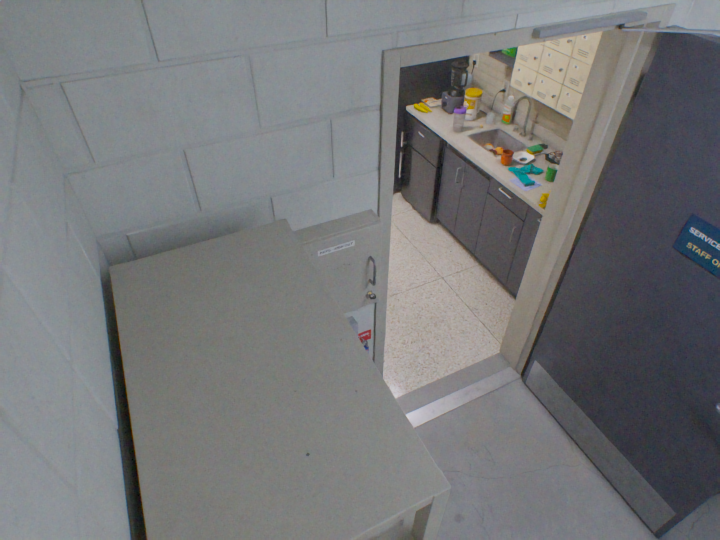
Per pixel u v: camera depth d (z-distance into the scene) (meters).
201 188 1.277
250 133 1.247
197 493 0.740
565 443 2.752
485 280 3.761
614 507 2.490
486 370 3.127
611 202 2.030
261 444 0.800
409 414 2.882
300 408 0.851
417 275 3.801
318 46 1.181
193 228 1.341
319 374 0.905
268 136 1.270
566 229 2.323
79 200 1.152
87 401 0.712
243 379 0.896
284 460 0.780
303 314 1.018
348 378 0.898
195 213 1.320
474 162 3.401
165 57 1.044
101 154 1.109
